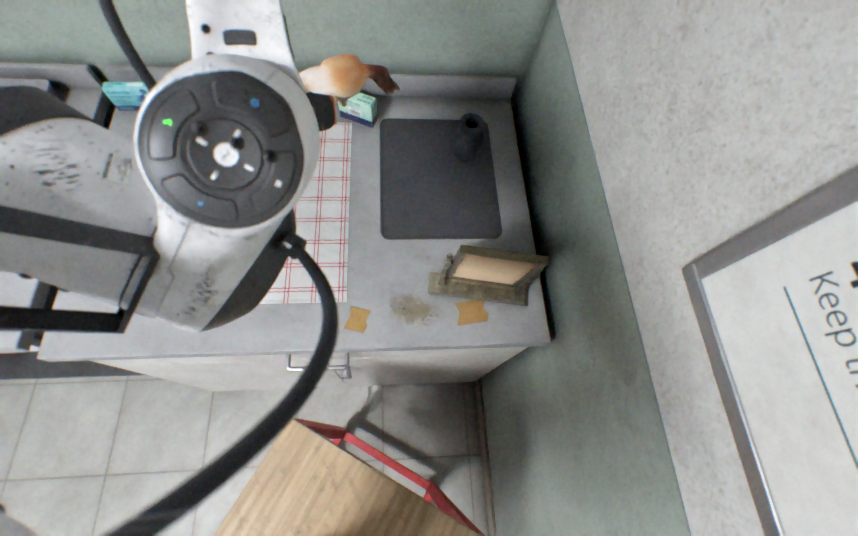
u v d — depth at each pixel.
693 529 0.485
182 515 0.096
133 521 0.090
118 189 0.214
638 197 0.582
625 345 0.617
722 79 0.434
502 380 1.292
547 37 0.897
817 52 0.338
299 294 0.824
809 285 0.337
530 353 1.032
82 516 1.393
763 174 0.388
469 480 1.527
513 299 0.843
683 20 0.490
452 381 1.532
